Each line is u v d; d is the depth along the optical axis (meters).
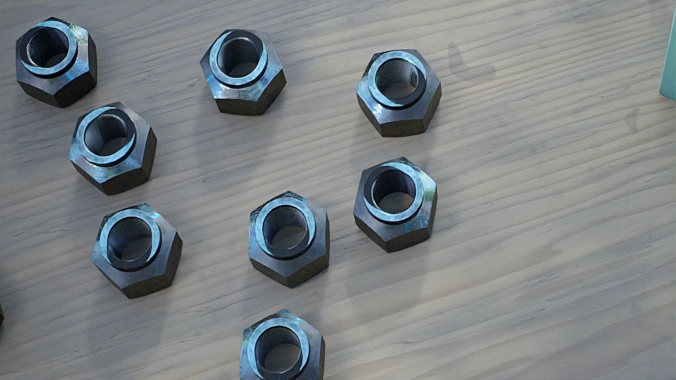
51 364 0.799
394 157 0.835
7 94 0.860
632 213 0.816
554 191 0.823
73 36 0.838
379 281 0.808
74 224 0.829
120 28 0.873
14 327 0.808
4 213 0.833
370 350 0.794
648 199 0.818
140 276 0.790
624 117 0.837
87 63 0.840
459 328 0.796
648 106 0.839
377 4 0.871
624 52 0.852
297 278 0.799
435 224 0.819
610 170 0.826
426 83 0.822
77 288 0.815
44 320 0.809
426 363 0.790
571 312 0.797
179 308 0.808
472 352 0.791
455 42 0.859
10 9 0.881
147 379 0.794
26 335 0.806
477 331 0.795
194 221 0.826
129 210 0.797
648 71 0.847
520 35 0.859
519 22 0.862
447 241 0.815
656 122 0.835
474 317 0.798
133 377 0.795
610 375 0.783
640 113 0.838
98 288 0.814
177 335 0.802
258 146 0.841
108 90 0.858
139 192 0.834
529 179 0.826
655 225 0.813
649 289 0.800
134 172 0.819
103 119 0.823
